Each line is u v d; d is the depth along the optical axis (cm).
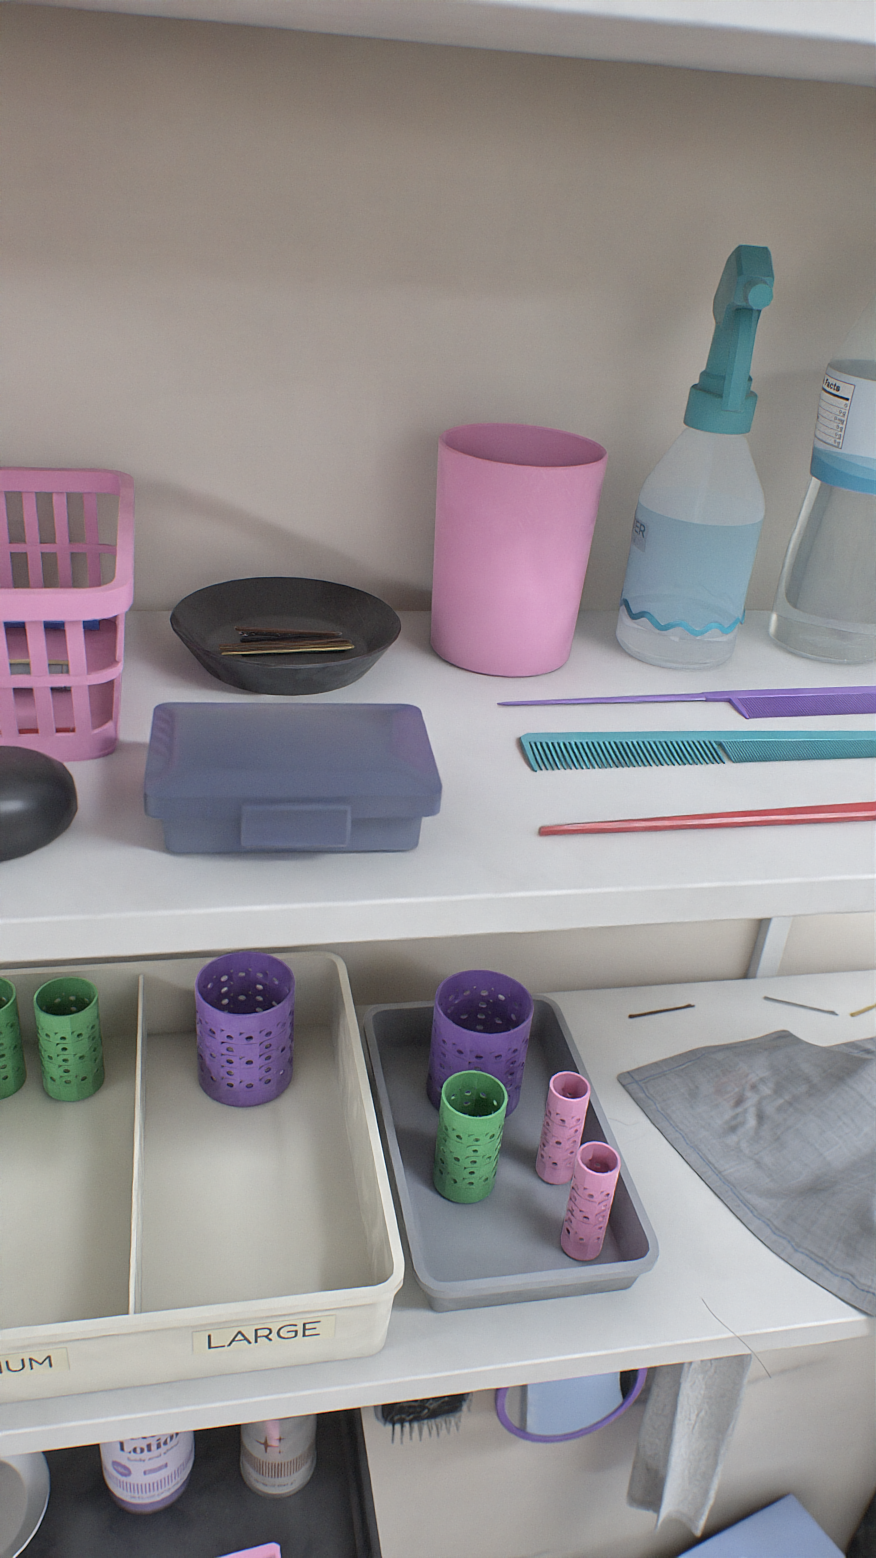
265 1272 59.5
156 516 60.1
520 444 58.8
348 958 77.1
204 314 55.7
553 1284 57.4
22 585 60.6
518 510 52.7
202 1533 79.9
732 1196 66.0
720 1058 74.6
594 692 56.7
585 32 34.6
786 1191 66.2
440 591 57.1
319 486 60.9
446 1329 57.7
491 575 54.5
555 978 81.5
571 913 42.7
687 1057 75.4
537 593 55.0
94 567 58.2
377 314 57.1
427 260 56.3
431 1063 69.2
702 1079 73.5
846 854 45.7
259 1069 67.7
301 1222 62.2
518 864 43.4
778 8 29.1
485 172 54.8
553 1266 61.1
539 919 42.5
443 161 54.3
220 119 51.7
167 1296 57.9
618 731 53.3
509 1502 115.8
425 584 64.8
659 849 45.0
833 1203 63.4
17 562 59.9
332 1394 54.8
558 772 49.6
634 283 58.7
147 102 50.9
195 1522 80.4
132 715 51.1
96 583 58.6
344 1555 79.4
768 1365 112.0
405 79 52.3
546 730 52.8
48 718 46.0
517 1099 70.0
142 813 44.4
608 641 62.3
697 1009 79.9
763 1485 123.8
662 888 42.9
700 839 45.8
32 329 54.6
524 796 47.7
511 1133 68.7
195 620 57.1
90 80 50.1
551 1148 64.4
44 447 57.3
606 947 80.9
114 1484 79.4
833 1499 128.4
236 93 51.4
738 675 59.7
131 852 42.1
